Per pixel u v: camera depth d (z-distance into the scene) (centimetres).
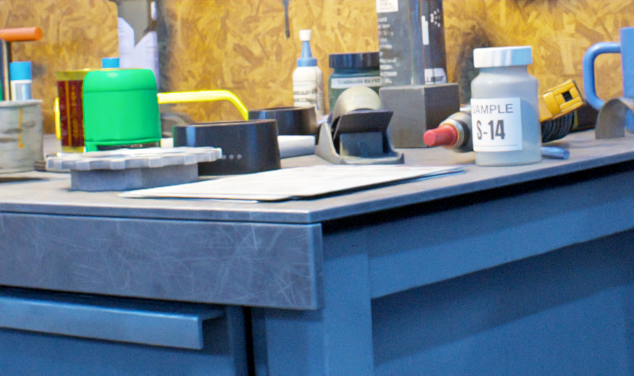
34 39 202.8
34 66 211.8
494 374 126.8
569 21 166.9
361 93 133.9
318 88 176.4
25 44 212.8
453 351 122.4
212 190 108.3
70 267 108.5
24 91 197.8
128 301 109.4
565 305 136.2
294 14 187.0
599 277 141.2
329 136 135.4
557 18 167.7
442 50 161.6
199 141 127.2
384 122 132.6
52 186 123.3
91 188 117.6
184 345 103.2
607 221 132.5
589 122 159.4
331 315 101.9
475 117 122.7
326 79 184.5
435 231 112.6
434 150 143.6
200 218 101.7
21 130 140.0
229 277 100.4
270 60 189.0
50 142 189.1
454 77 174.6
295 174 118.6
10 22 214.4
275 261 98.3
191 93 184.5
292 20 187.1
